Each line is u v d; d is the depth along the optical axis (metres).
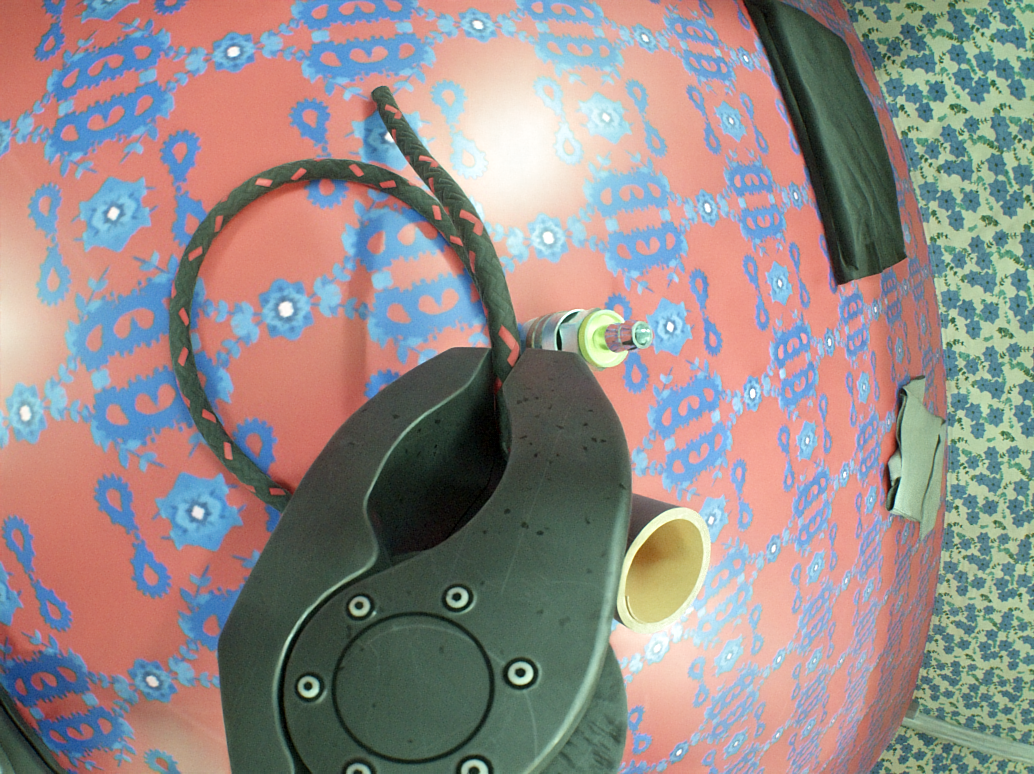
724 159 0.280
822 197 0.330
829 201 0.334
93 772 0.108
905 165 0.485
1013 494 0.456
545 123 0.218
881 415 0.399
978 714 0.494
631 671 0.247
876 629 0.444
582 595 0.071
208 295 0.153
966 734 0.503
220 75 0.147
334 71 0.170
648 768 0.260
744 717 0.310
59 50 0.106
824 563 0.350
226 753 0.145
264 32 0.154
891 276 0.420
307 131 0.167
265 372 0.164
